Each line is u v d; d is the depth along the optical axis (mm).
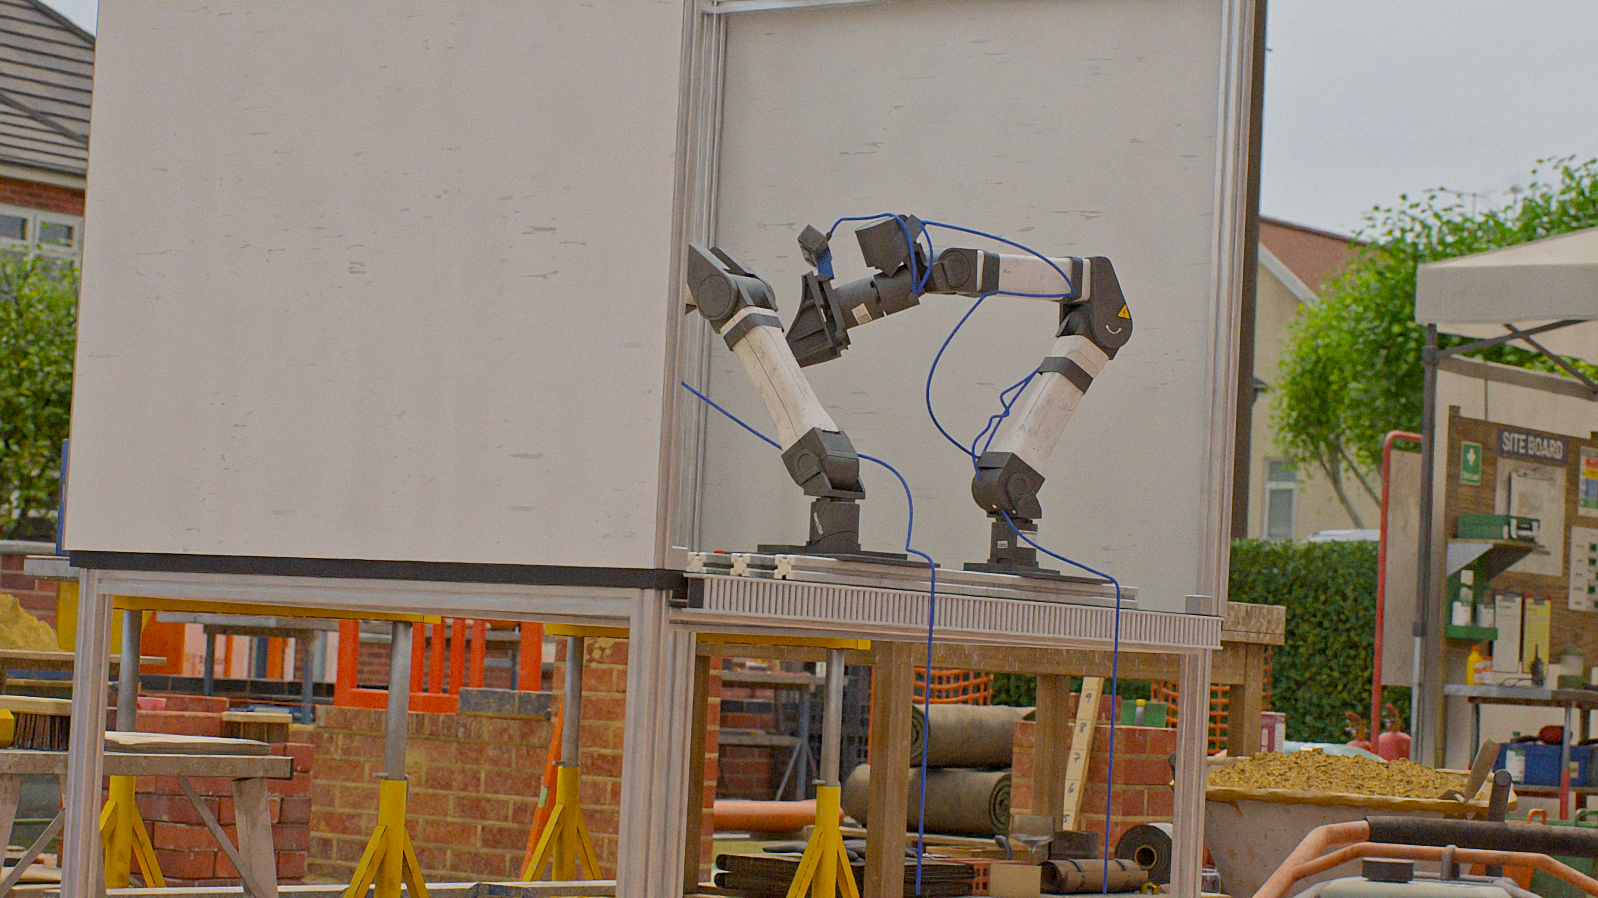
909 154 5766
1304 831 7017
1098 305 5129
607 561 4378
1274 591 18956
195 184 4835
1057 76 5608
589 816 10246
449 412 4546
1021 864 7766
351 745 10966
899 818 7196
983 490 5090
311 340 4702
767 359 4838
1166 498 5444
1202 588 5355
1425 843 4482
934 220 5727
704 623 5876
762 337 4846
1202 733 5345
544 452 4451
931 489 5693
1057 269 5033
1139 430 5484
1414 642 15189
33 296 33304
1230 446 5377
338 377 4659
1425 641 14890
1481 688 14714
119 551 4887
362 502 4620
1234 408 5389
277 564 4711
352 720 10971
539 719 10527
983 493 5091
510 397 4487
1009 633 4876
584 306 4440
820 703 19211
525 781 10546
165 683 15779
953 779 12939
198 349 4816
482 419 4515
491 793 10620
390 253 4629
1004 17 5675
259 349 4749
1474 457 15013
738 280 4876
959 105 5712
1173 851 5335
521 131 4511
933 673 15843
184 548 4803
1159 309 5480
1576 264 14462
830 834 6805
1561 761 14787
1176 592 5421
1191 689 5339
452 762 10719
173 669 18894
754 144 5942
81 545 4905
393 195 4633
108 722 9291
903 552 5716
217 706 9453
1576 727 15898
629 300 4387
